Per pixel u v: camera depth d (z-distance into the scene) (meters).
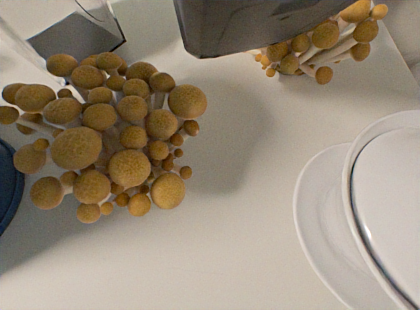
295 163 0.152
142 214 0.097
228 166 0.150
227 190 0.143
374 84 0.183
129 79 0.113
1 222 0.125
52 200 0.093
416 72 0.422
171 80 0.117
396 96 0.178
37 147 0.088
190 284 0.120
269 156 0.154
